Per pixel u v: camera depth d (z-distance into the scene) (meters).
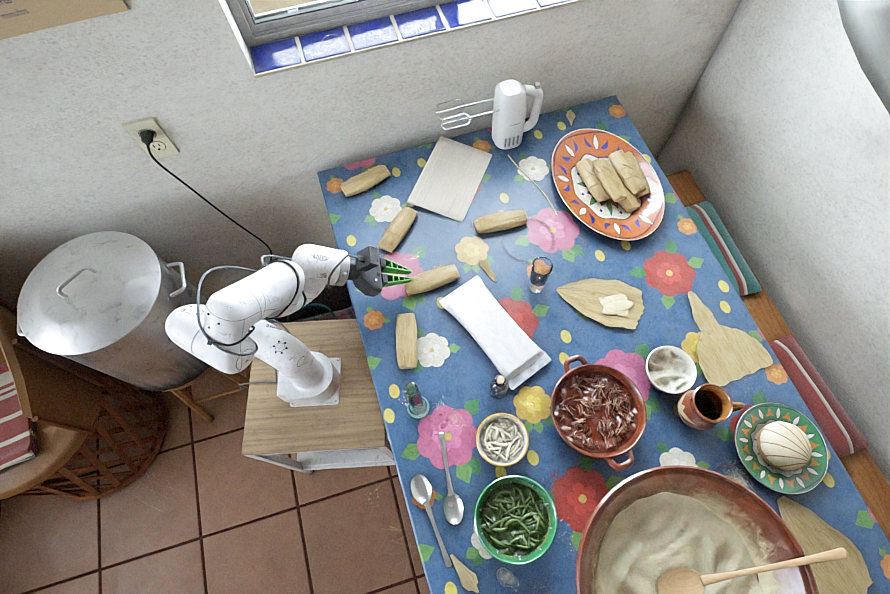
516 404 1.077
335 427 1.256
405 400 1.082
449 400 1.081
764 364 1.101
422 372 1.107
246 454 1.233
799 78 1.232
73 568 1.641
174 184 1.274
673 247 1.229
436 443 1.045
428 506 0.985
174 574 1.632
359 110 1.251
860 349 1.295
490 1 1.151
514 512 0.956
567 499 1.000
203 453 1.784
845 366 1.357
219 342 0.819
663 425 1.056
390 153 1.353
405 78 1.208
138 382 1.316
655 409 1.070
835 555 0.819
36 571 1.638
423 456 1.035
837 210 1.240
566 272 1.204
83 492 1.660
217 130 1.171
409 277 1.130
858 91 1.103
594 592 0.859
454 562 0.953
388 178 1.319
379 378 1.102
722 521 0.922
